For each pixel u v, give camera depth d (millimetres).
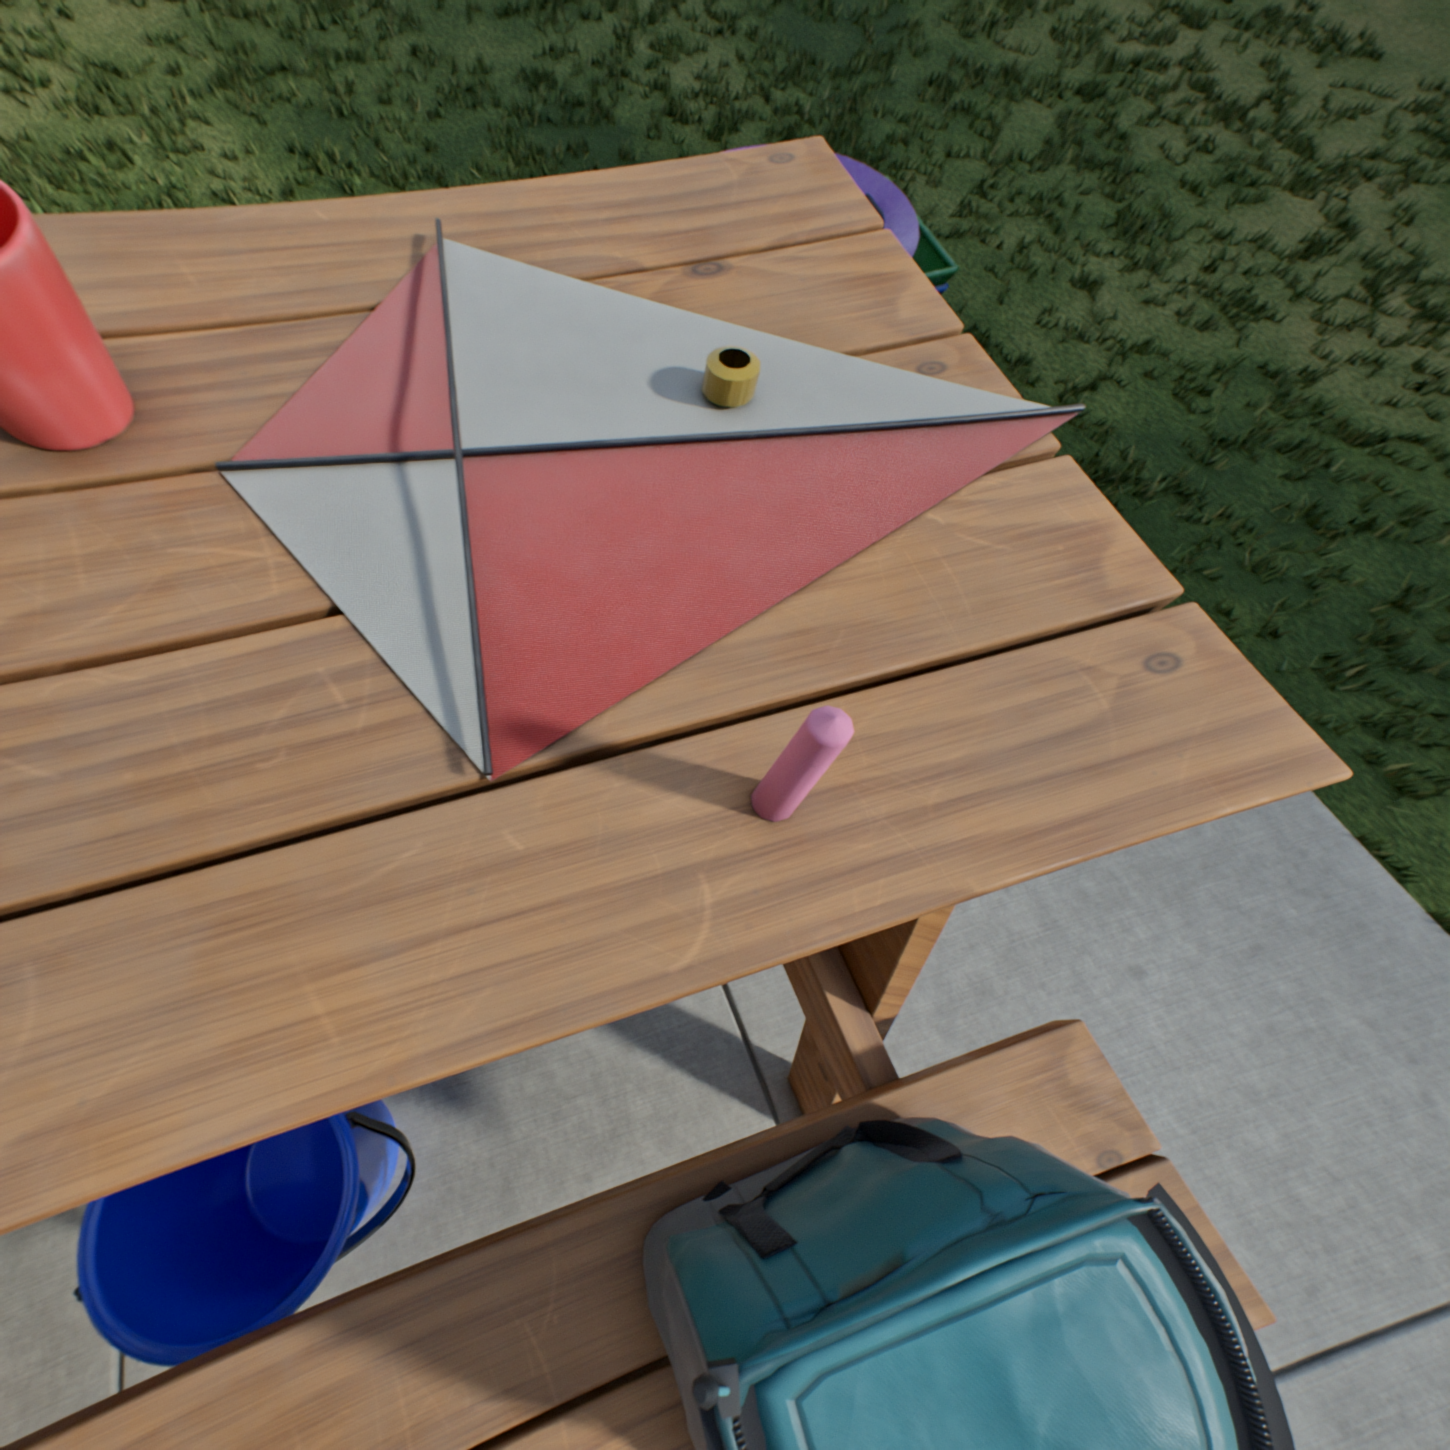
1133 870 1137
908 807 348
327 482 415
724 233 545
